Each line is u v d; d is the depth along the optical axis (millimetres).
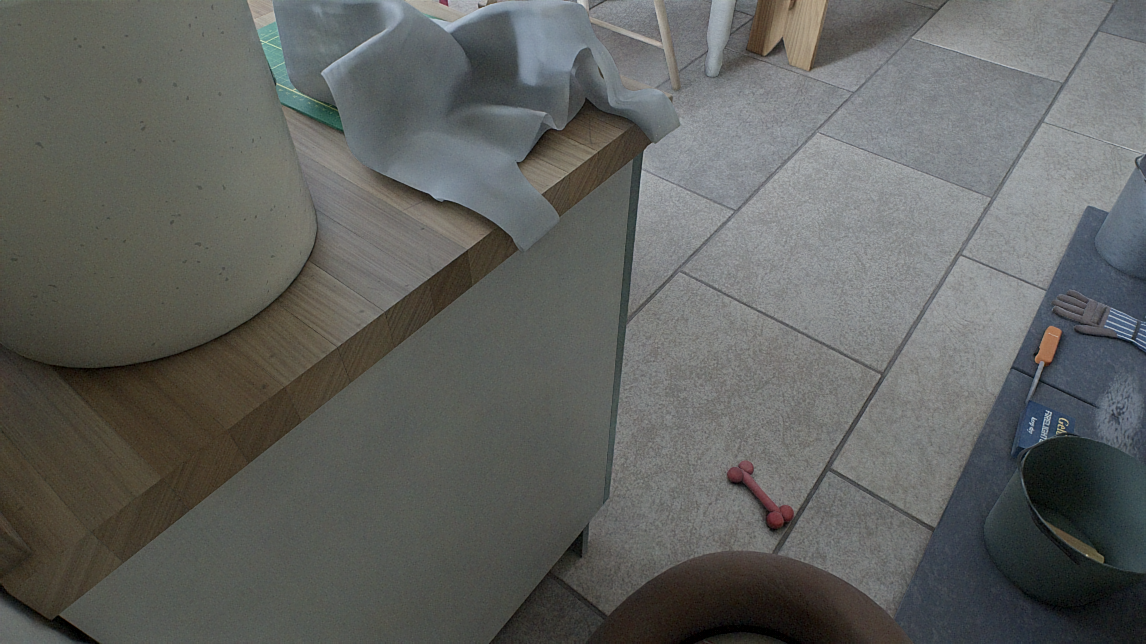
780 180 2114
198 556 474
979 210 2027
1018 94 2463
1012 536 1225
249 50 422
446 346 597
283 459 497
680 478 1431
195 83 380
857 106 2399
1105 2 2969
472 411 690
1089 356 1636
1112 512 1279
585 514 1192
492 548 913
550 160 617
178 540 452
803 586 1107
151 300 427
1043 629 1220
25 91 324
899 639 1043
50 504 392
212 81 390
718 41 2411
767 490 1415
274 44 745
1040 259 1888
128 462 411
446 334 588
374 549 663
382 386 550
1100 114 2380
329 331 480
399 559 714
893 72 2558
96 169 362
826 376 1613
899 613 1236
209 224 423
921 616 1232
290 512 532
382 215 564
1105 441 1479
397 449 612
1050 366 1614
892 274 1844
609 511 1380
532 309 690
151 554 439
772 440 1495
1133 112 2390
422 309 528
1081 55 2663
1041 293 1801
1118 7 2940
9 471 406
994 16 2872
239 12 410
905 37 2742
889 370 1631
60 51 323
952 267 1868
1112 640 1210
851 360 1646
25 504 392
